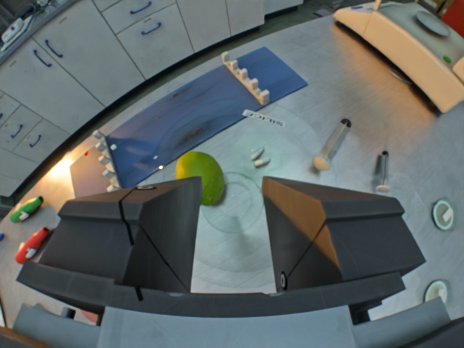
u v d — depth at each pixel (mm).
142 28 986
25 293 246
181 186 78
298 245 59
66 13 639
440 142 251
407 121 268
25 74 725
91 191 285
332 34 341
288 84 303
